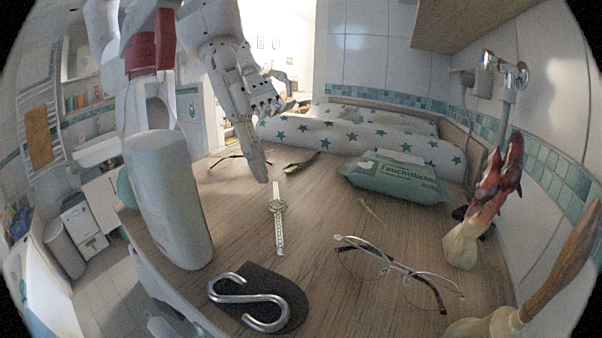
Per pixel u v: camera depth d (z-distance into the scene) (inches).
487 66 6.73
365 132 17.00
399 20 24.39
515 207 6.51
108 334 17.27
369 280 6.33
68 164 30.14
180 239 5.68
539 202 4.32
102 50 8.98
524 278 3.84
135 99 16.41
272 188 12.69
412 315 4.95
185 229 5.69
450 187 13.31
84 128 34.02
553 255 2.32
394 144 15.85
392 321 4.90
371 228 9.40
